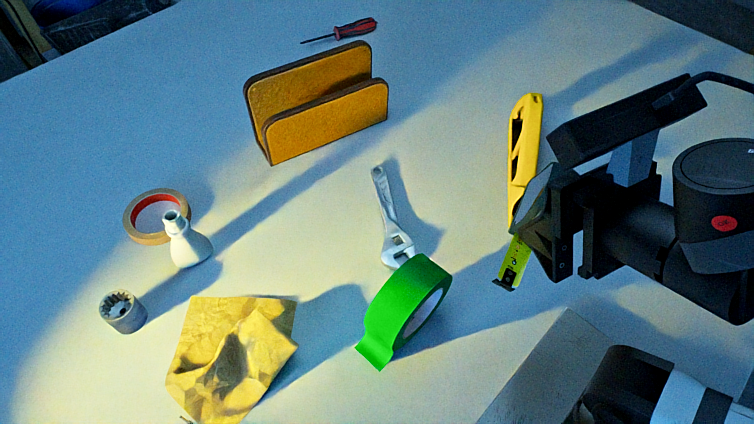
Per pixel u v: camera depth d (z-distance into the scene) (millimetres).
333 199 799
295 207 788
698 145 303
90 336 655
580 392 611
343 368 638
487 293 707
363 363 642
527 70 1007
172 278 708
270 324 624
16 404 602
